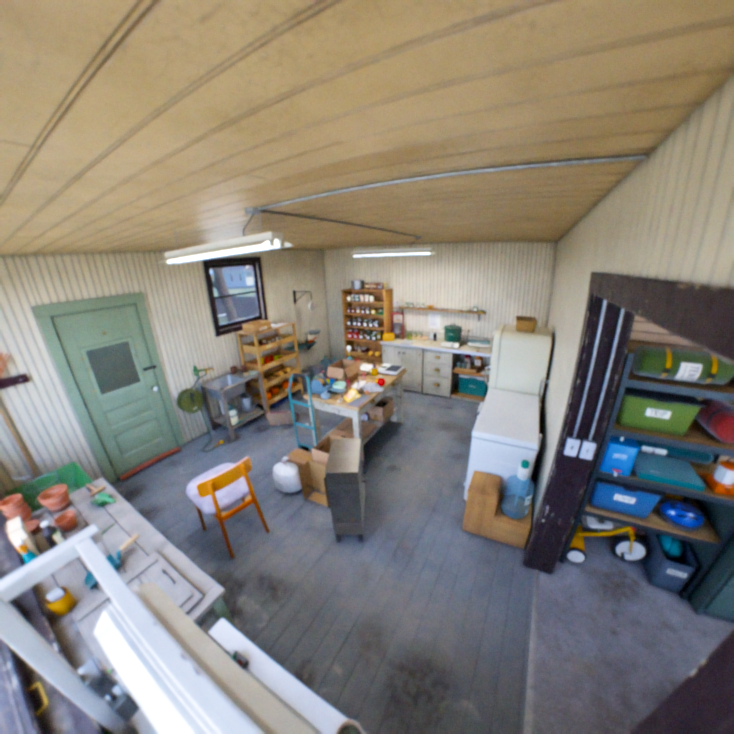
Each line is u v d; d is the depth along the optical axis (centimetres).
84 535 68.5
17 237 150.4
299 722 52.6
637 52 38.0
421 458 356.6
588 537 231.5
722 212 42.7
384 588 204.2
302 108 57.0
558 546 193.7
